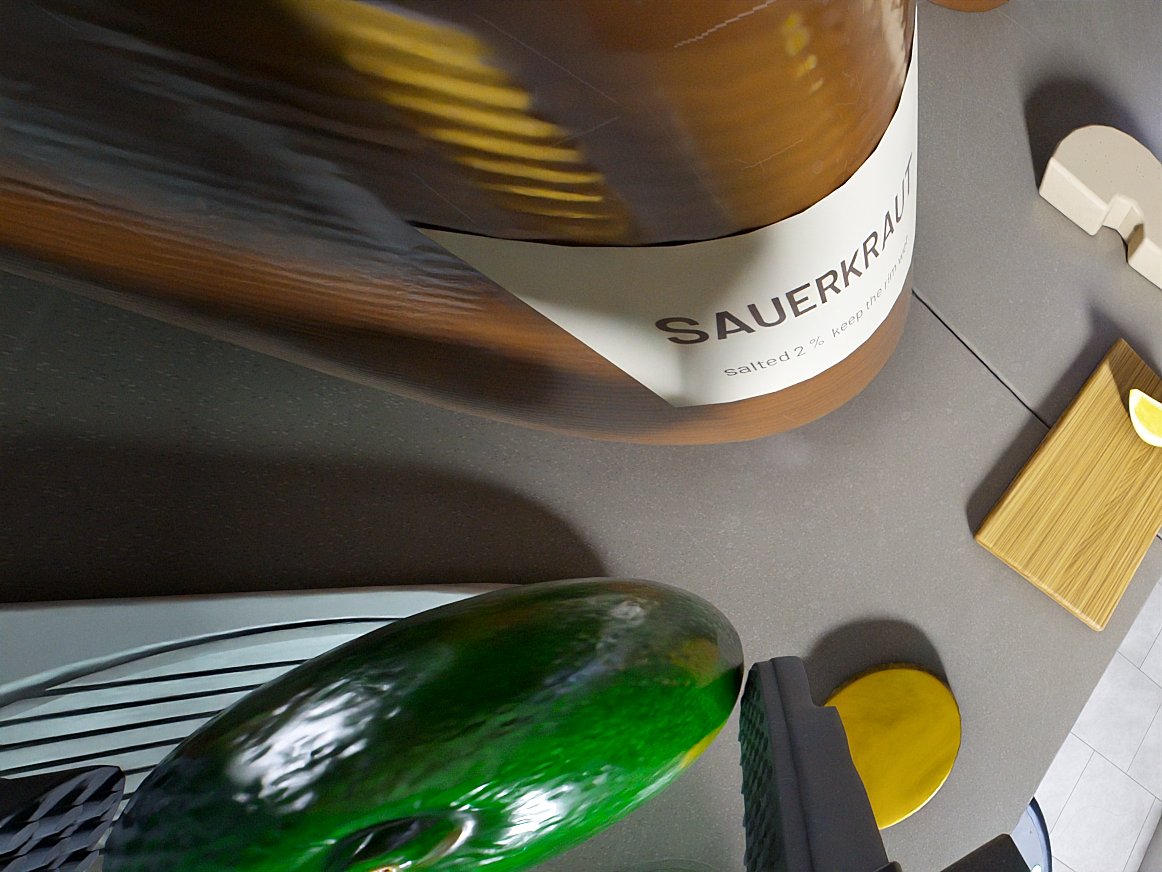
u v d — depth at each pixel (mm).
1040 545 245
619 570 179
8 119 67
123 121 66
